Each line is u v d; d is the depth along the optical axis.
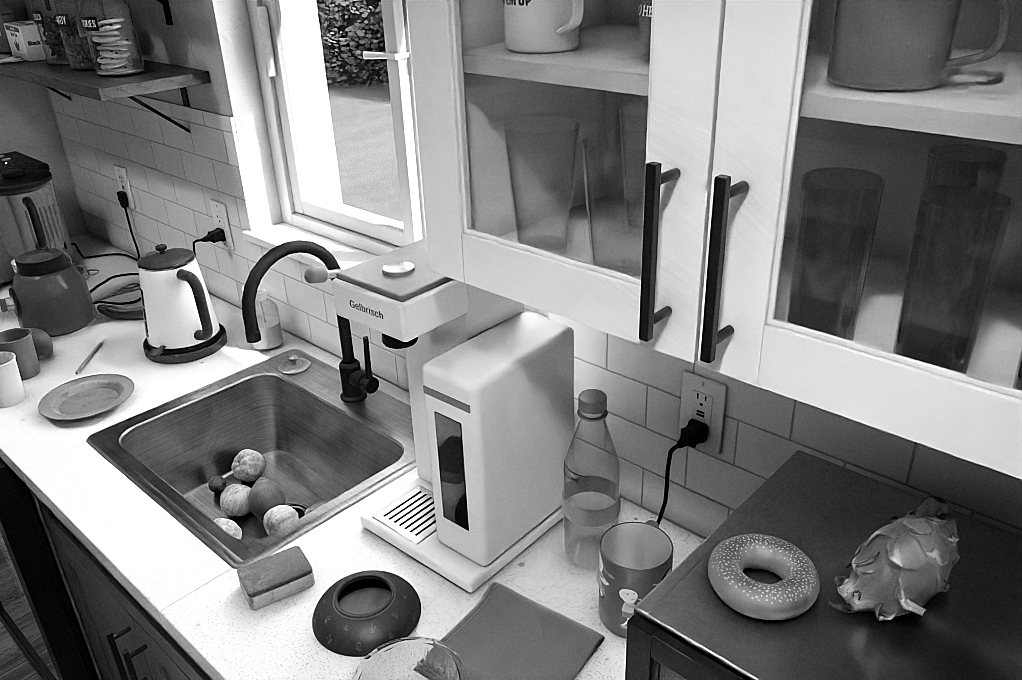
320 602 1.154
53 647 1.781
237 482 1.766
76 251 2.505
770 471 1.153
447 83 0.852
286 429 1.829
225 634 1.139
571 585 1.202
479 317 1.178
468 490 1.143
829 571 0.826
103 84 1.693
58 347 1.935
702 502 1.261
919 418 0.635
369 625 1.105
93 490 1.440
